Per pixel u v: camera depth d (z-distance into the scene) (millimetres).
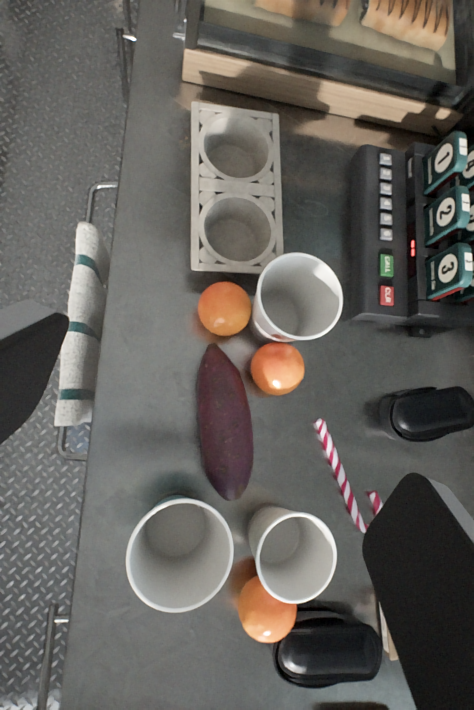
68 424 477
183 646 439
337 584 486
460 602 61
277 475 490
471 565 62
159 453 465
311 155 572
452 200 482
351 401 527
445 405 517
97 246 529
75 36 1504
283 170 558
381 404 529
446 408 515
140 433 463
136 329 481
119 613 430
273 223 491
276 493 487
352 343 540
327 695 463
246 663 450
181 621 442
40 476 1252
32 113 1424
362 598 490
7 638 1168
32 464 1252
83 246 510
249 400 497
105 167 1451
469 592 60
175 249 507
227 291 450
